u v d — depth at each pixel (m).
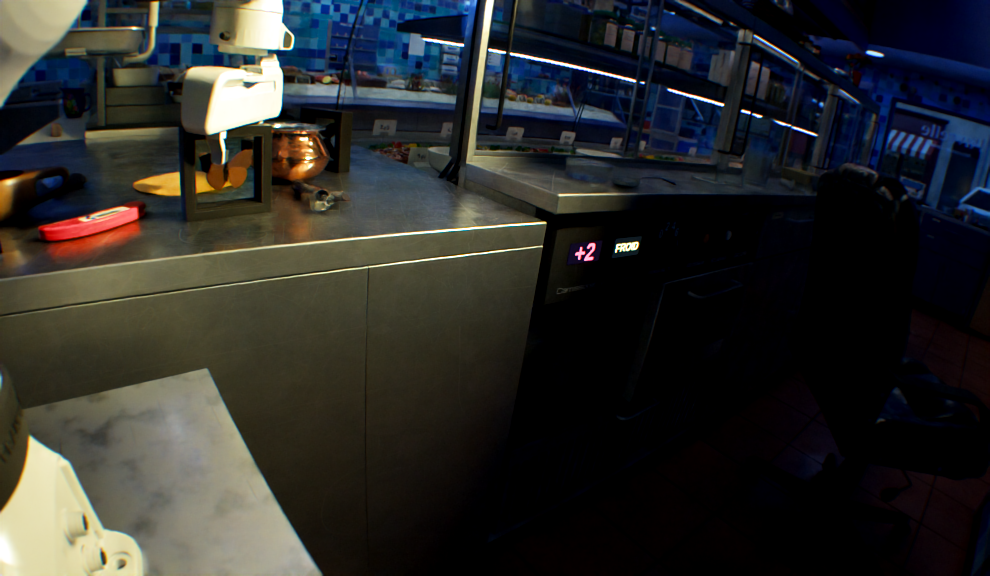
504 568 1.153
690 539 1.286
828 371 1.113
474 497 0.960
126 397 0.380
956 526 1.282
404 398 0.746
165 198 0.667
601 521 1.336
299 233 0.590
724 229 1.213
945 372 2.489
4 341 0.379
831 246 1.165
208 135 0.544
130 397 0.381
